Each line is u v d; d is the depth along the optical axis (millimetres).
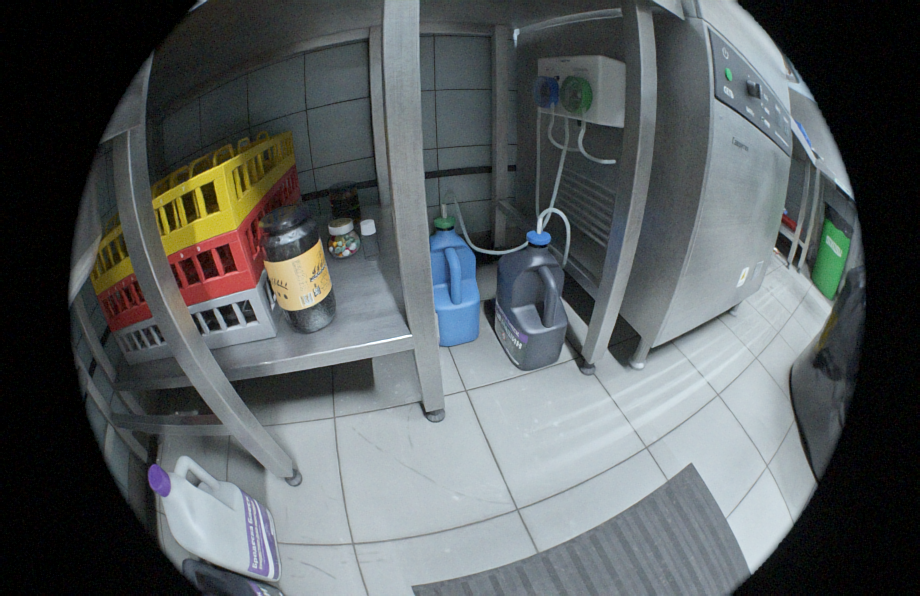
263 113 692
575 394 677
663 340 603
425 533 430
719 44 228
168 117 497
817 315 788
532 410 650
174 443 460
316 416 626
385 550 394
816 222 1070
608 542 377
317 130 798
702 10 185
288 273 404
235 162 342
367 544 400
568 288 1015
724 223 466
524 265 655
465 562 383
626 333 832
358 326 498
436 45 748
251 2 185
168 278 229
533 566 363
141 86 75
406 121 312
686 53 291
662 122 429
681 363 719
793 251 1099
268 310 457
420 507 474
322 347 458
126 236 157
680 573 262
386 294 569
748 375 635
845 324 255
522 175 1027
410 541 415
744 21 170
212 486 309
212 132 640
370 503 472
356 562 364
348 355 466
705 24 206
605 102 472
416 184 358
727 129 340
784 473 321
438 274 760
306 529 401
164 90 302
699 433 534
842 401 192
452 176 1028
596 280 651
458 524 447
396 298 558
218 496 303
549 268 671
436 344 507
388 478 520
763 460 397
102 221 306
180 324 247
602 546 372
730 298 660
